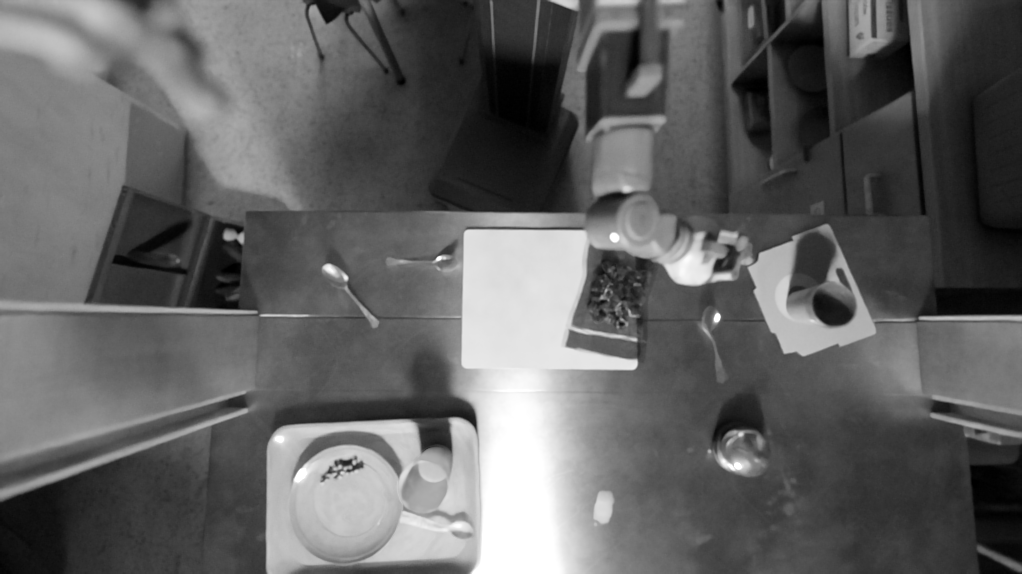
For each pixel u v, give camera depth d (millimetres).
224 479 551
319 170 1533
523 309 568
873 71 1012
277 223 583
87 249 1159
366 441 551
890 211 833
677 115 1555
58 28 117
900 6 951
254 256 578
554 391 562
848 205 936
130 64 1570
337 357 565
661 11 305
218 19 1587
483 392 562
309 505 541
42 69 1058
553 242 577
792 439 556
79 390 332
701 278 424
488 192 1257
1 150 967
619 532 545
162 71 144
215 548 542
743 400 561
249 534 544
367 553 525
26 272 1011
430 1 1595
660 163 1538
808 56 1246
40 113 1051
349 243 580
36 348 301
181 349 434
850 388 563
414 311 571
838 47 1017
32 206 1028
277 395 561
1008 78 699
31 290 1021
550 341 564
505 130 1275
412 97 1560
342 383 562
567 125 1294
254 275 576
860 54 998
